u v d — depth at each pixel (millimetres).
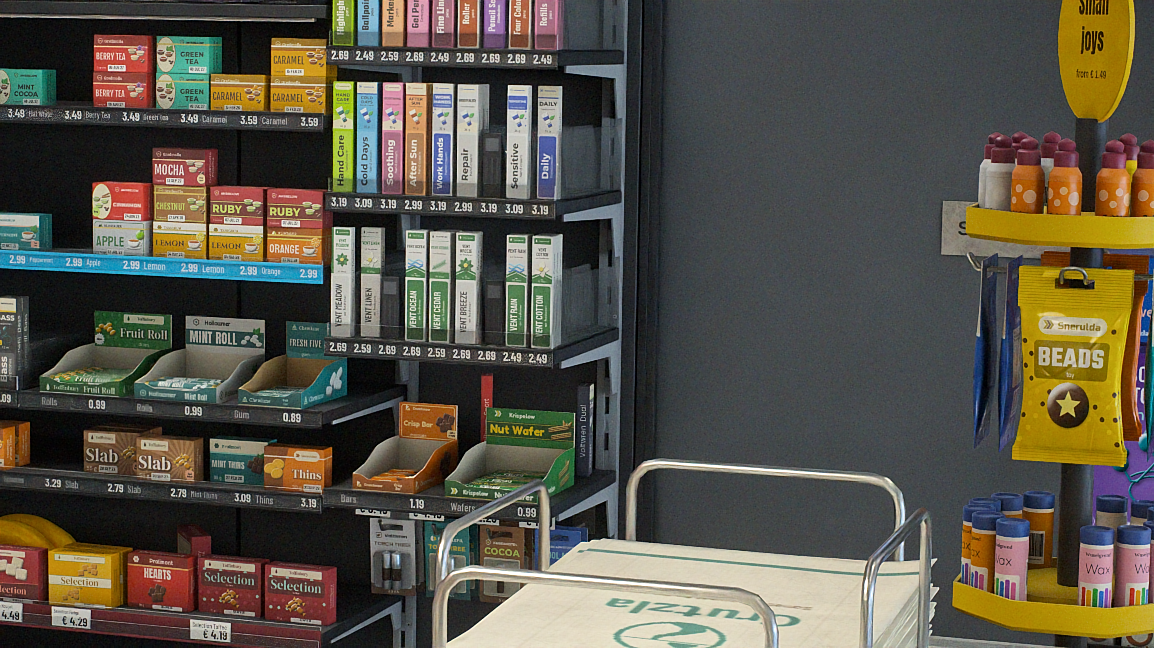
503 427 3344
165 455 3341
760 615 684
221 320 3451
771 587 832
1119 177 1908
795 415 3386
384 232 3228
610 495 3419
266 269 3246
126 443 3387
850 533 3381
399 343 3198
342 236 3217
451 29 3143
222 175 3583
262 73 3548
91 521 3705
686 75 3382
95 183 3322
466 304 3176
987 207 1969
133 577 3407
